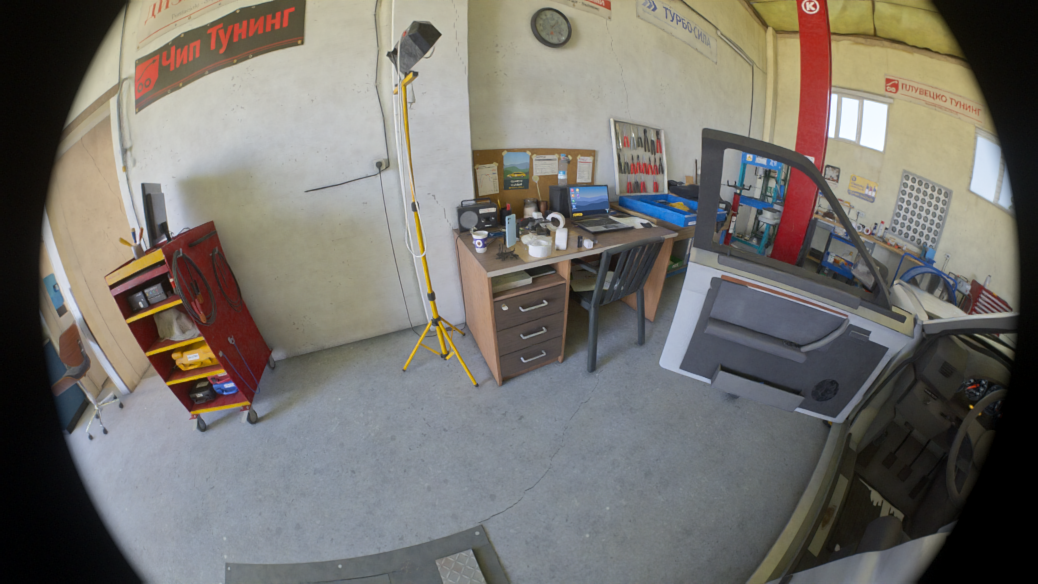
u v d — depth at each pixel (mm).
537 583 587
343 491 823
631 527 757
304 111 1029
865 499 329
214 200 908
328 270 1492
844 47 1390
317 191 1270
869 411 530
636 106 2012
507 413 1315
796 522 413
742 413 1153
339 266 1522
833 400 654
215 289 898
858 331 535
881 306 458
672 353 1133
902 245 1613
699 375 1064
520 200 1929
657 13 1622
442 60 1175
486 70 1409
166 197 673
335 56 965
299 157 1130
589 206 1758
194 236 738
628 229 1650
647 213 1904
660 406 1297
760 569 339
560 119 1788
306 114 1043
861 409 570
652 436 1138
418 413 1283
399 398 1361
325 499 763
